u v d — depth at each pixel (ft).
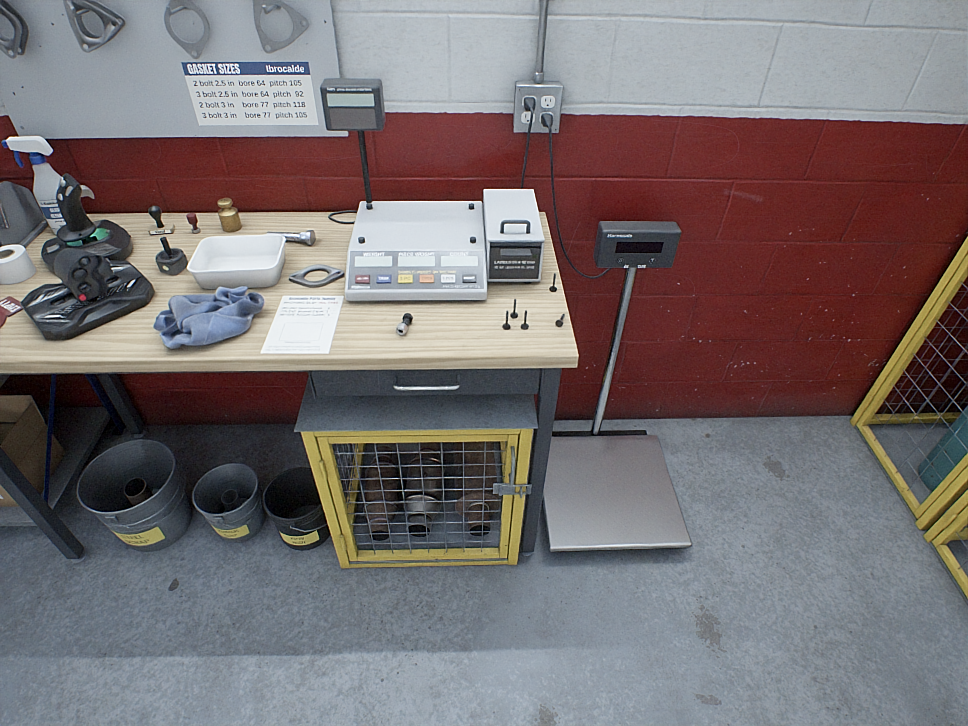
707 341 6.710
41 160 4.644
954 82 4.824
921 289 6.314
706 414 7.563
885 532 6.392
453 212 4.877
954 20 4.496
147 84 4.549
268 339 4.055
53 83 4.505
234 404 7.103
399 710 4.999
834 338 6.754
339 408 4.645
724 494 6.735
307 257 4.834
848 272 6.126
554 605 5.725
